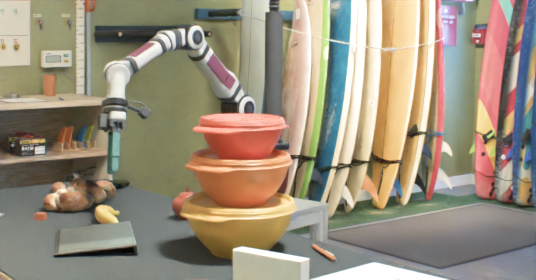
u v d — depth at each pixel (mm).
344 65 5825
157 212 2302
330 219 6047
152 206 2379
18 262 1771
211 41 5772
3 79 4927
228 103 2618
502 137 6455
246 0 5639
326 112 5952
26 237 1990
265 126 1794
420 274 1714
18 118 4977
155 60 5530
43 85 5084
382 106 6434
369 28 5988
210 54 2495
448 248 5225
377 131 6486
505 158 6490
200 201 1898
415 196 6919
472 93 7435
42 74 5073
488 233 5618
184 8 5619
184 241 1989
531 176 6268
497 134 6459
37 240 1965
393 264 1805
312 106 5768
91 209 2324
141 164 5545
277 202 1897
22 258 1804
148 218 2226
